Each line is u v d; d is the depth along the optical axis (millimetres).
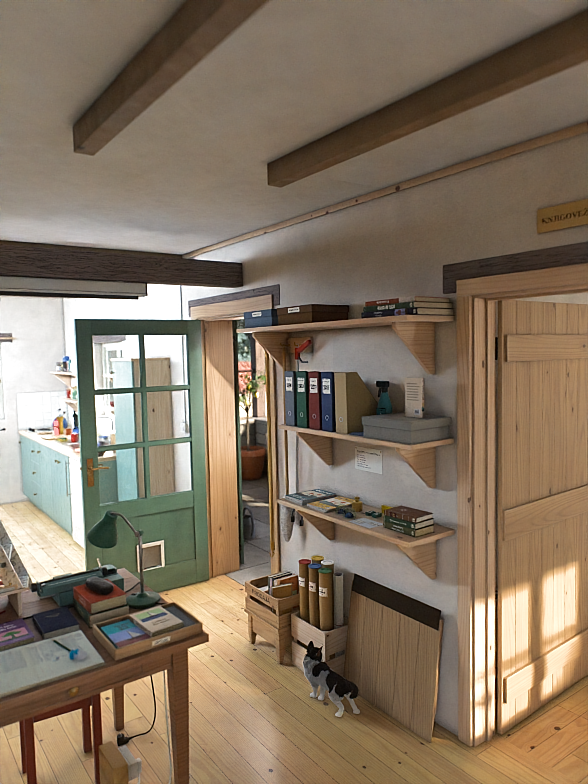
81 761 2685
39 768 2646
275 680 3309
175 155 2395
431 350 2757
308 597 3403
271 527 3877
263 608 3561
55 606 2552
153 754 2721
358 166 2595
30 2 1338
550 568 2991
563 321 2970
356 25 1465
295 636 3433
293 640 3472
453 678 2799
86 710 2735
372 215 3052
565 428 3024
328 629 3260
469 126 2154
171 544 4598
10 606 2563
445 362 2727
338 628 3263
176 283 3852
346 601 3406
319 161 2244
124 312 5972
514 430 2746
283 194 3030
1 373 7420
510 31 1509
